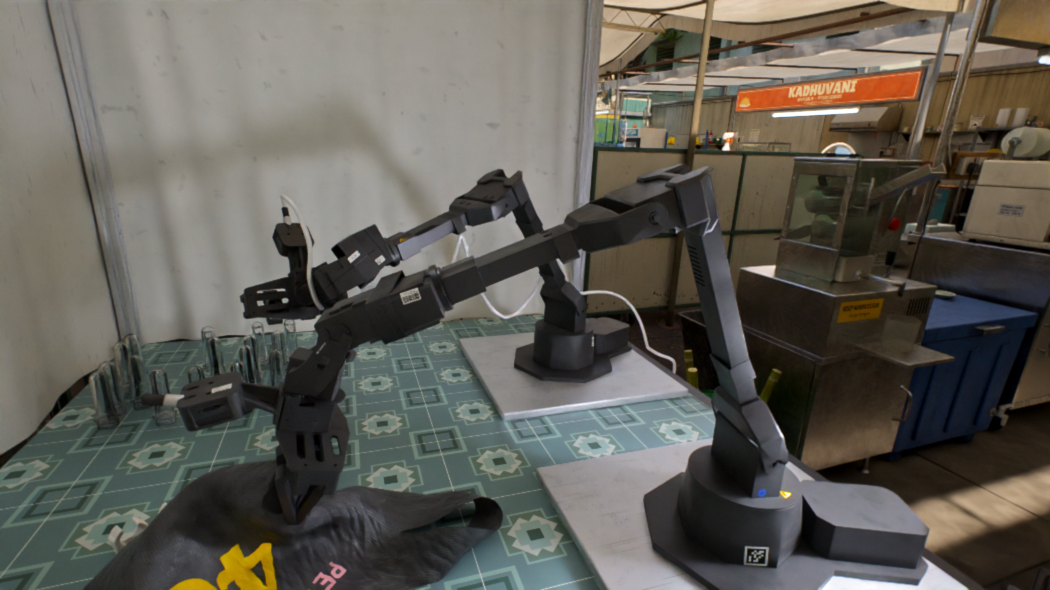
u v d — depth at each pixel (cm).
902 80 548.2
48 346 91.0
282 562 55.8
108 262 108.2
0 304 77.1
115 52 102.5
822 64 783.1
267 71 111.1
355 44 115.1
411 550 59.2
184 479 72.2
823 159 188.5
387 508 63.7
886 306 181.1
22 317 82.4
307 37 112.1
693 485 60.3
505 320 141.3
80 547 60.3
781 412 194.0
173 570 50.3
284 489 48.9
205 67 107.8
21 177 86.7
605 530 63.0
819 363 178.0
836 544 58.2
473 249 137.0
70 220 98.0
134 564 49.8
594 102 131.5
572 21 128.7
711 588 55.0
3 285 78.3
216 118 110.8
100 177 103.8
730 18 533.4
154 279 115.3
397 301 44.3
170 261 115.2
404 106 121.5
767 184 384.8
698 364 241.0
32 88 90.2
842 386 184.8
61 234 95.8
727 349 53.7
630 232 45.1
